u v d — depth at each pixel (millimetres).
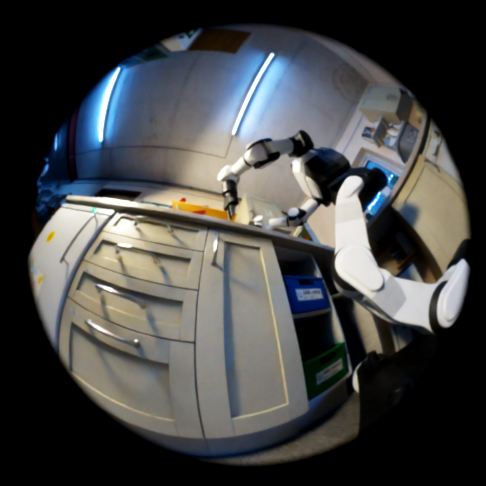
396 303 157
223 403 140
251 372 224
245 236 567
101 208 347
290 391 190
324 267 921
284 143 485
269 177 1920
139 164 1377
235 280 409
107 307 176
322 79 618
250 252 522
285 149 504
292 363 257
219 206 1777
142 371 129
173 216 471
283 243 659
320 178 517
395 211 490
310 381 238
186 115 1057
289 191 2127
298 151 557
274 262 520
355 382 204
